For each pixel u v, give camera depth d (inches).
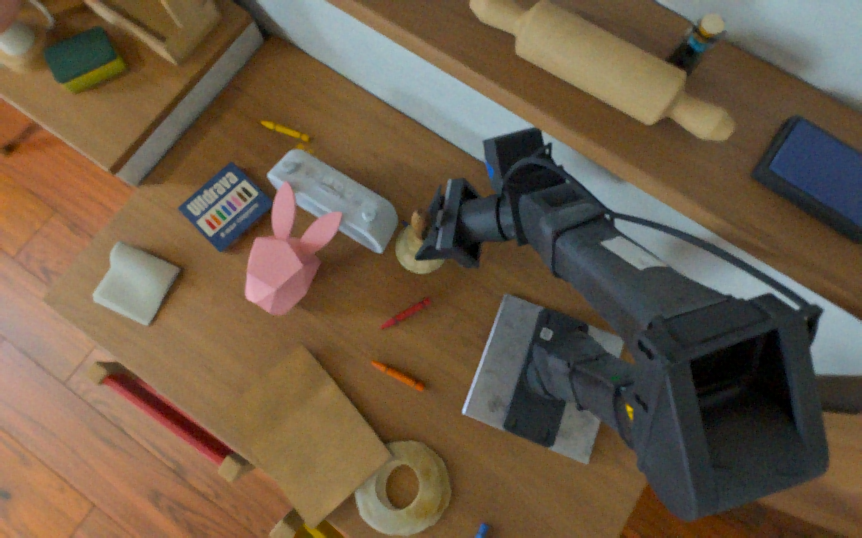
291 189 24.72
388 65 26.00
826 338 23.34
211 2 27.24
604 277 12.91
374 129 29.55
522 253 27.78
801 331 9.79
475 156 29.18
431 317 26.90
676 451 10.08
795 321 9.77
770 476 10.05
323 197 24.78
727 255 11.47
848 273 11.83
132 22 27.94
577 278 14.46
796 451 10.07
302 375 25.76
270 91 30.13
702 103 11.67
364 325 26.78
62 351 53.43
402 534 24.22
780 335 9.91
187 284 27.27
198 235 27.94
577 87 12.99
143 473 50.56
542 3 11.89
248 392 25.40
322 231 24.66
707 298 10.85
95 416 51.86
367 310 26.98
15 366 53.03
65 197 57.61
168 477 50.48
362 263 27.60
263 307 25.12
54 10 28.66
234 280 27.34
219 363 26.27
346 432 25.19
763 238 12.03
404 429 25.52
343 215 24.56
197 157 29.07
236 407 25.22
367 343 26.56
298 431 25.25
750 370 10.88
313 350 26.45
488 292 27.25
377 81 28.41
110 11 26.82
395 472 25.03
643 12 13.54
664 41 13.33
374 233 24.50
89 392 52.43
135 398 27.72
